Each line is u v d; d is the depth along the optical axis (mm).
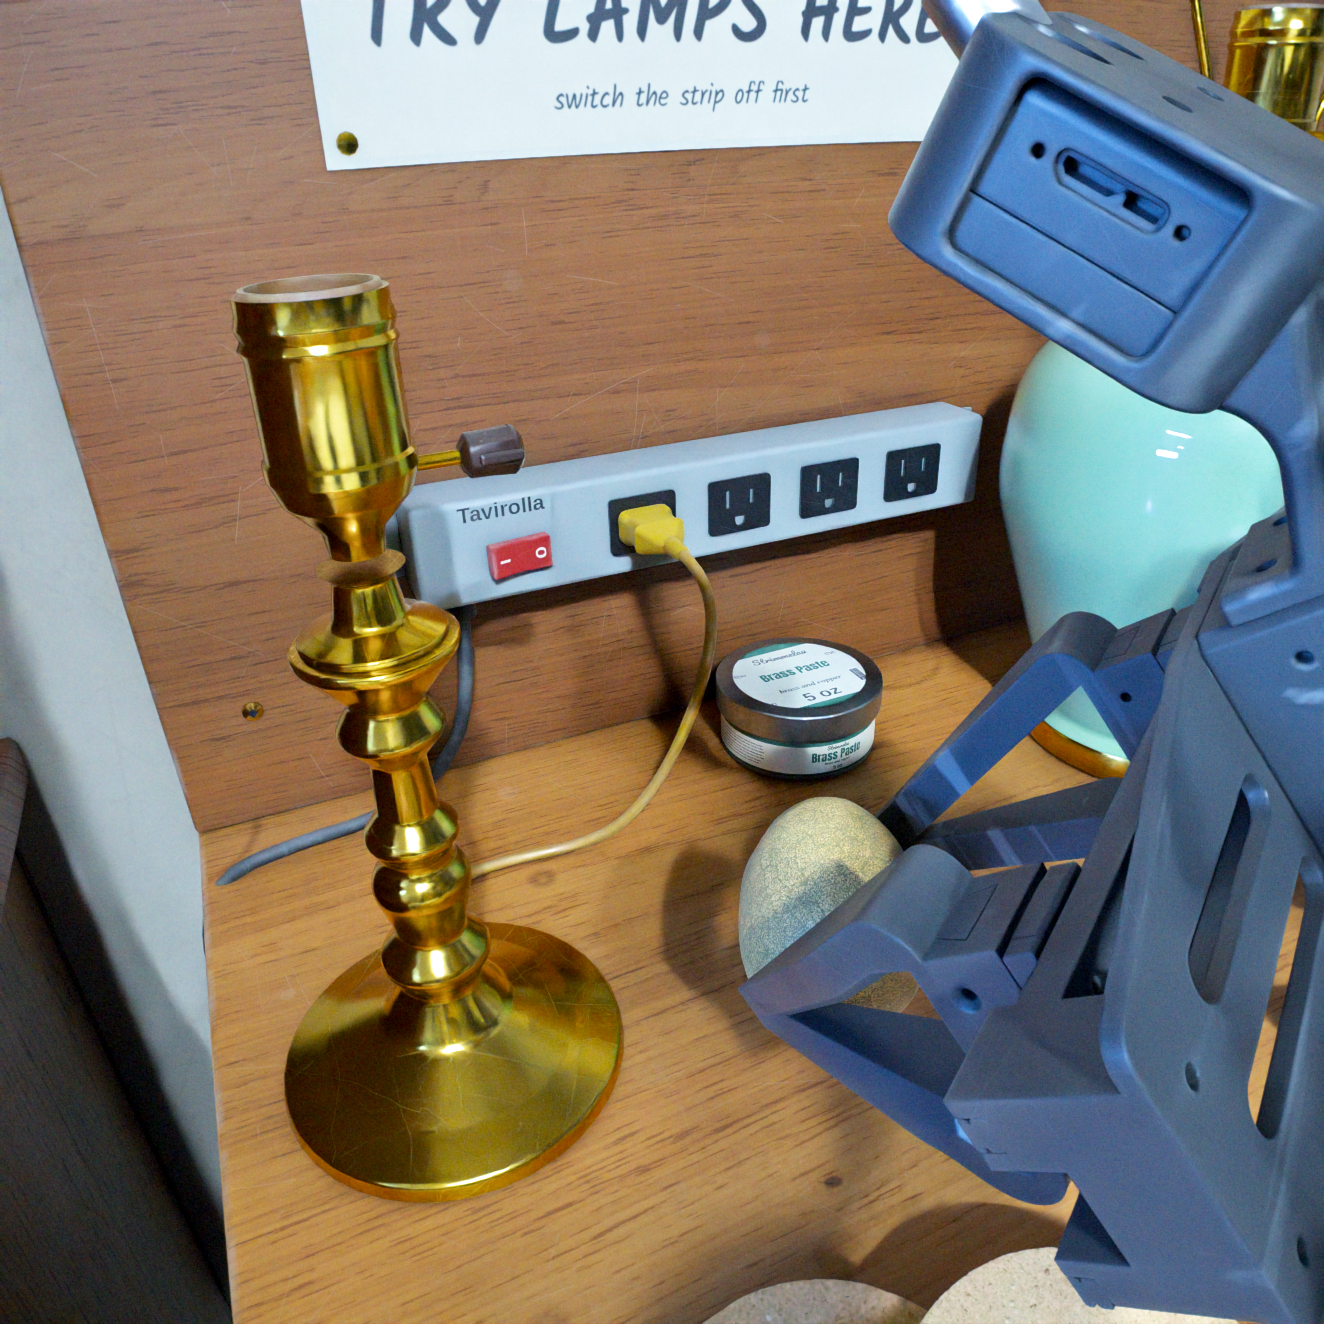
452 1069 325
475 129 393
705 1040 361
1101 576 426
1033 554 458
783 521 493
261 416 235
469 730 514
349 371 229
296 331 220
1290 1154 103
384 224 396
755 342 485
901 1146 320
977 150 109
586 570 460
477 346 432
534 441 462
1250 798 131
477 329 429
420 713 284
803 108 443
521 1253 293
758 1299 260
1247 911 115
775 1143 323
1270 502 379
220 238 374
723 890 432
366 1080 328
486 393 443
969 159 110
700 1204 305
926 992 138
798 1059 352
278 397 229
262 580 438
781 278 476
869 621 594
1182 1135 92
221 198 369
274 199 376
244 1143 328
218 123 358
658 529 437
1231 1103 99
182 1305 531
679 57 412
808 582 562
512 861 448
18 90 329
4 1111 363
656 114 419
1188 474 386
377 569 265
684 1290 281
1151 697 187
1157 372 109
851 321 502
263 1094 345
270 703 463
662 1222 300
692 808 484
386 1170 308
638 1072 350
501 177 406
